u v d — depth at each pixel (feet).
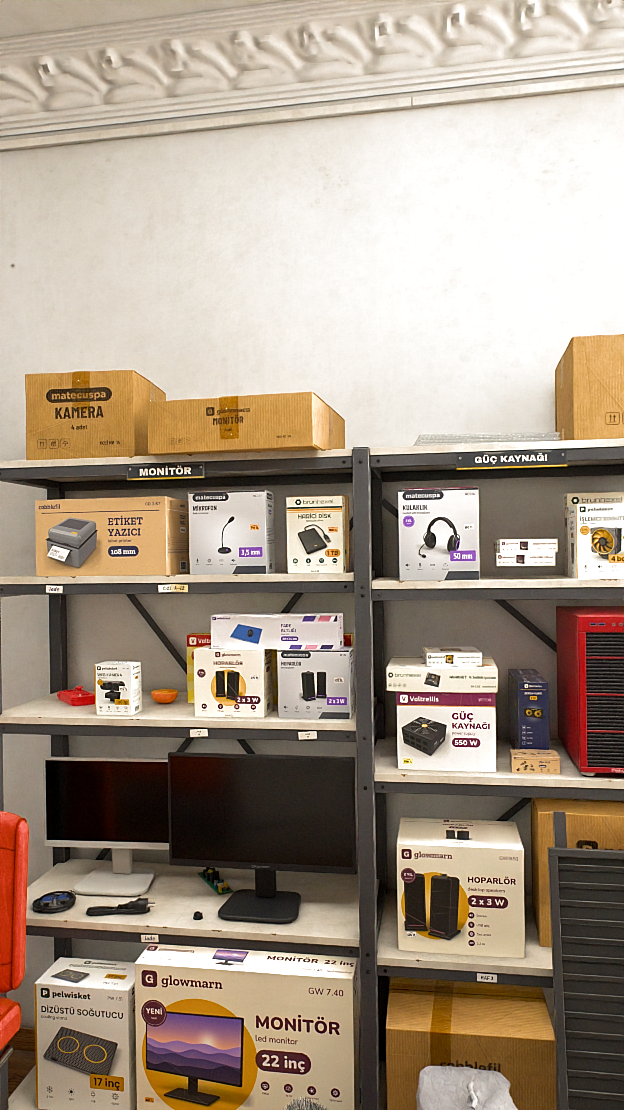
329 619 6.445
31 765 8.180
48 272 8.122
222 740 7.849
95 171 8.034
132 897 7.076
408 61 7.378
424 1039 6.231
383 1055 7.409
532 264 7.345
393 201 7.549
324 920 6.573
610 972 5.468
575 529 6.099
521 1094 6.125
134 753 7.998
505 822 6.784
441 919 6.259
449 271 7.468
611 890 5.580
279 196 7.728
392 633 7.571
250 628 6.579
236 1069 6.491
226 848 6.822
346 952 6.262
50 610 7.926
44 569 6.787
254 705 6.502
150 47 7.525
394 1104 6.269
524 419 7.363
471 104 7.427
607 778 5.986
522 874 6.158
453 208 7.459
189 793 6.873
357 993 6.648
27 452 6.908
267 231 7.749
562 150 7.296
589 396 6.072
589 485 7.273
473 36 7.189
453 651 6.473
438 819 6.884
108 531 6.678
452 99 7.400
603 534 6.055
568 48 7.174
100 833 7.348
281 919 6.510
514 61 7.286
